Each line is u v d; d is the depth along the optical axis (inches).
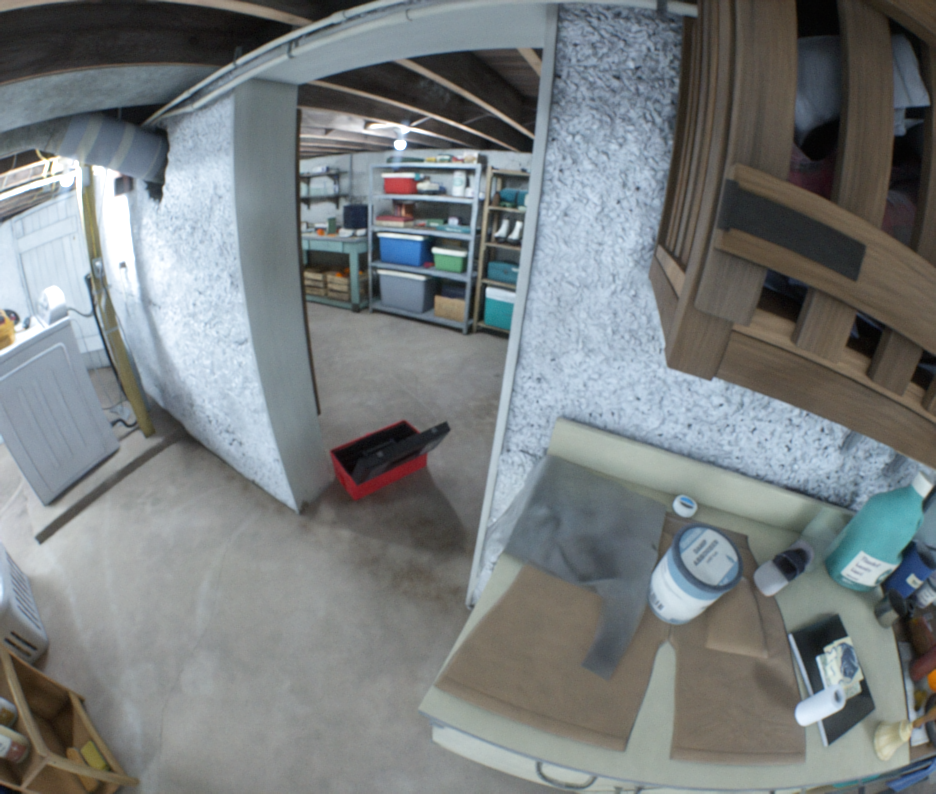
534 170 21.44
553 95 18.58
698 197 10.04
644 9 12.42
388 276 146.43
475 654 15.96
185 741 24.55
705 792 12.09
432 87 59.89
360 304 156.47
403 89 53.13
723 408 23.15
